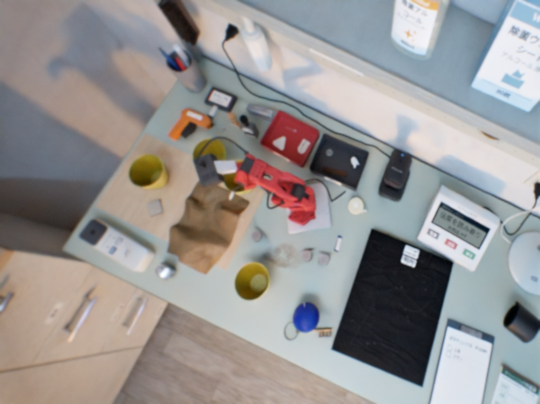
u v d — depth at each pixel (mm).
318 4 527
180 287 918
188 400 1544
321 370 904
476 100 513
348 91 952
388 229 1035
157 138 1025
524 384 948
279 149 1061
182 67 971
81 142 1349
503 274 1040
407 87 501
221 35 980
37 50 1094
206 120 1032
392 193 1025
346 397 1626
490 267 1041
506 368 955
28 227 1129
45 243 1031
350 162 1078
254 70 1079
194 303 911
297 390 1609
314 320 874
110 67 1352
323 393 1619
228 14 821
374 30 526
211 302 917
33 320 947
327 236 1006
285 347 909
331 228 1014
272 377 1611
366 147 1103
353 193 1053
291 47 829
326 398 1615
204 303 914
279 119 1088
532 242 1056
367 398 899
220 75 1110
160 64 1371
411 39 486
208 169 755
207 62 1118
